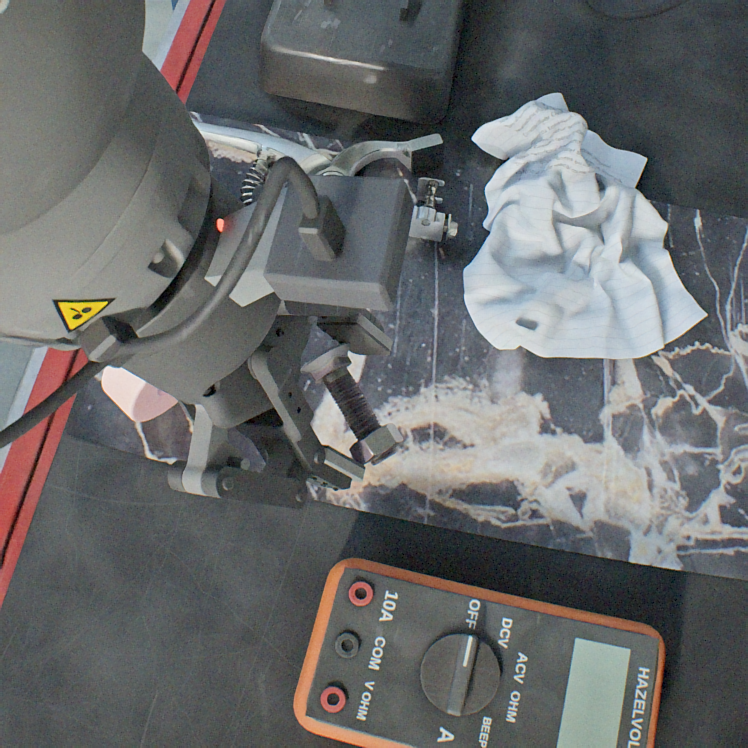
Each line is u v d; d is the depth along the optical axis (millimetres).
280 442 359
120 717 392
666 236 542
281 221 251
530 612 386
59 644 412
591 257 529
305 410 339
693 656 402
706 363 493
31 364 541
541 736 353
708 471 456
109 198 225
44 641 413
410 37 568
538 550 438
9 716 391
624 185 530
